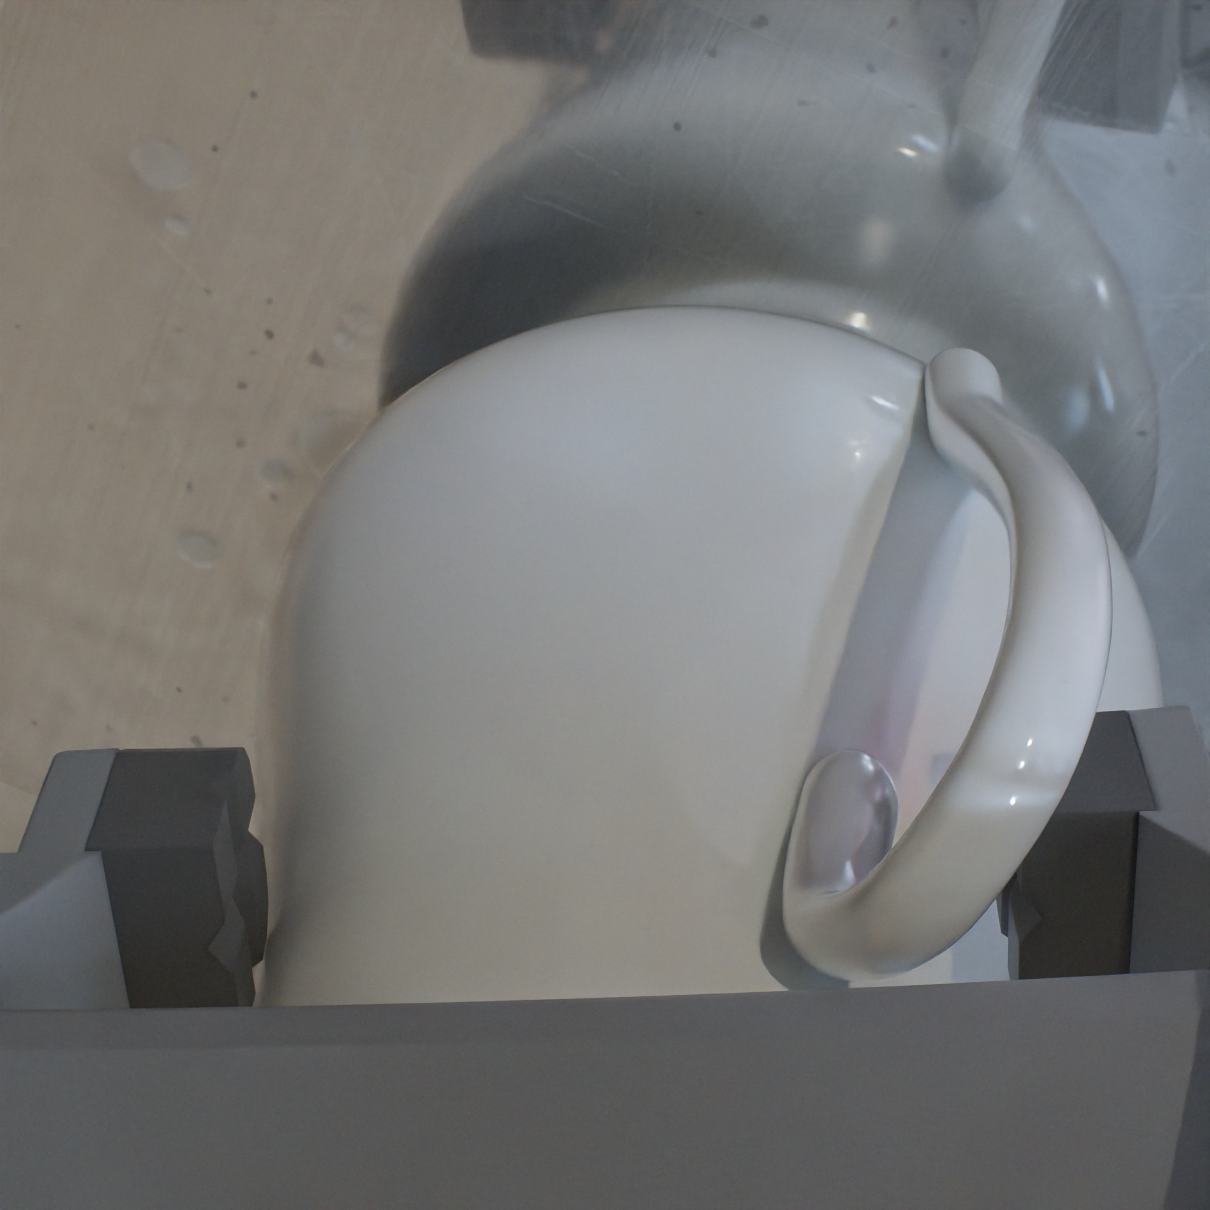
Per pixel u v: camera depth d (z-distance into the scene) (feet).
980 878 0.556
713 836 0.638
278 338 0.864
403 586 0.720
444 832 0.649
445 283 0.839
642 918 0.618
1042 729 0.552
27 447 0.912
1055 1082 0.467
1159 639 0.875
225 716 0.975
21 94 0.822
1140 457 0.832
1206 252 0.781
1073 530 0.590
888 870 0.564
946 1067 0.473
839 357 0.742
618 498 0.706
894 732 0.675
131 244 0.851
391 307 0.848
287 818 0.707
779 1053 0.480
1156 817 0.598
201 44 0.799
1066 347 0.811
